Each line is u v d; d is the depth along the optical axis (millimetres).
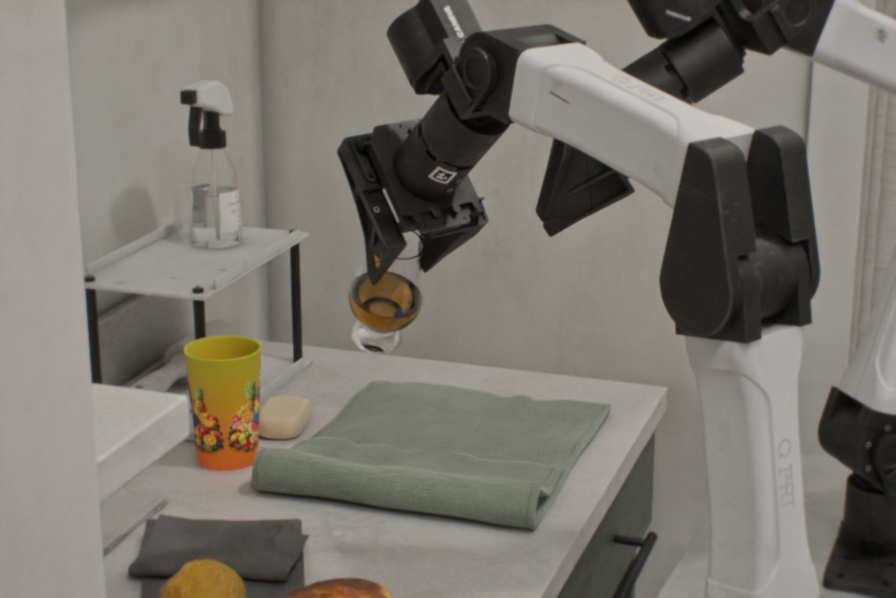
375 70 2224
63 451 613
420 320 2309
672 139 1063
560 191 1313
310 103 2269
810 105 2035
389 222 1322
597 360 2239
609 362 2235
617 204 2167
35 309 585
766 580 1079
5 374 571
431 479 1591
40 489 600
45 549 607
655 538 1789
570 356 2251
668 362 2207
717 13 1291
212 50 2134
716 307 1037
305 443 1732
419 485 1591
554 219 1319
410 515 1602
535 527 1566
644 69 1306
